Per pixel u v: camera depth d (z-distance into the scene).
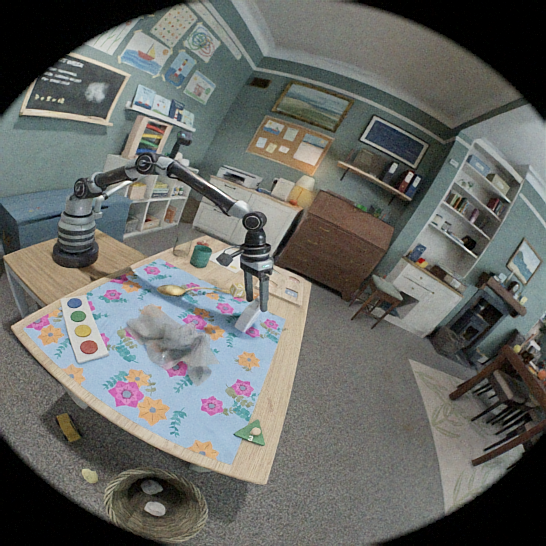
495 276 1.799
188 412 0.317
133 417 0.260
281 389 0.451
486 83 0.636
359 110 1.816
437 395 1.351
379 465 0.683
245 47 1.304
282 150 2.226
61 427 0.362
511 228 1.646
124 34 0.433
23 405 0.346
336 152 2.122
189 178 0.421
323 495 0.503
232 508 0.386
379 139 1.925
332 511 0.427
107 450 0.414
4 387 0.336
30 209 0.640
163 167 0.401
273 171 2.373
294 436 0.769
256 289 0.813
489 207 1.765
